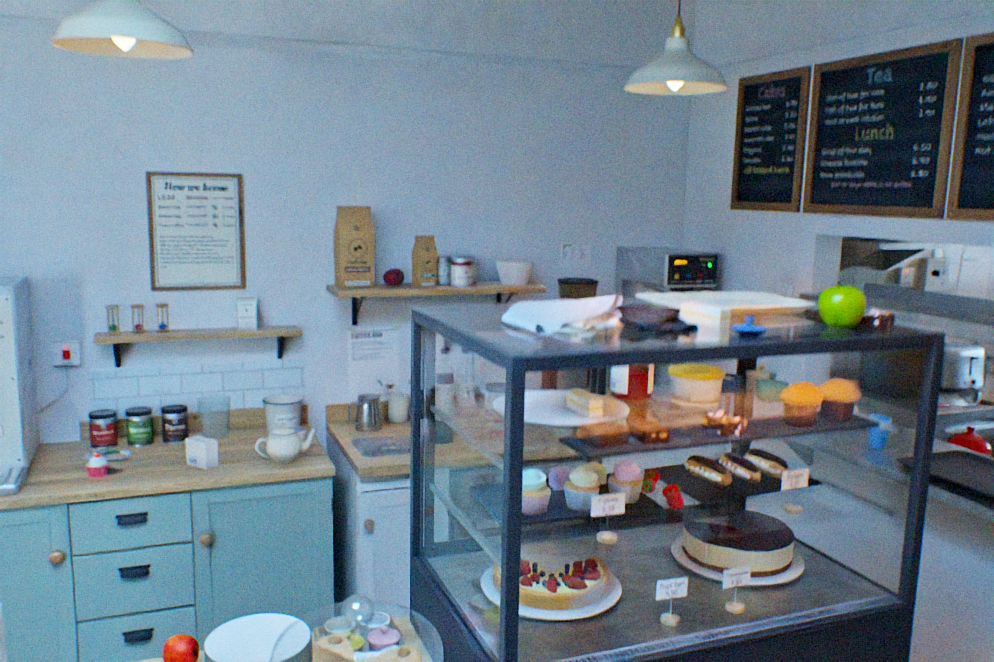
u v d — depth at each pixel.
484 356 1.319
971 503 2.265
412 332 1.694
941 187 2.561
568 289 3.708
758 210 3.349
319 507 2.873
